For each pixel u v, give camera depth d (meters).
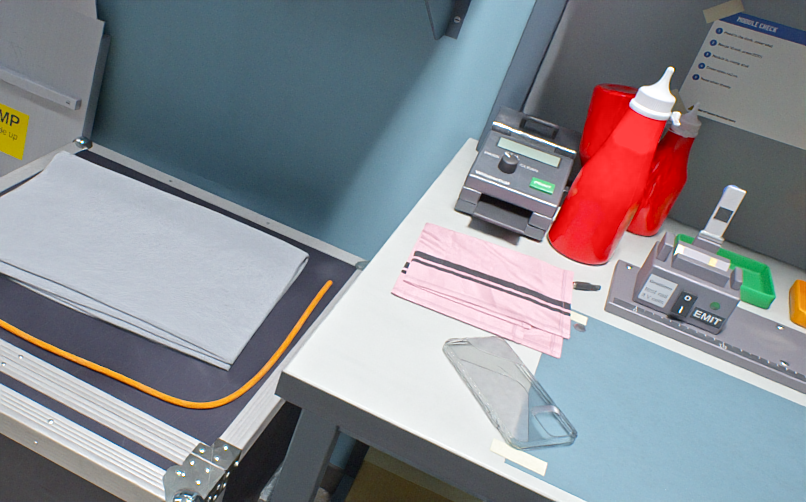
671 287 0.977
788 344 1.001
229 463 0.983
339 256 1.414
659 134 1.002
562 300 0.991
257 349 1.169
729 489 0.781
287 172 1.538
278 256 1.332
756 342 0.988
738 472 0.805
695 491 0.769
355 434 0.842
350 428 0.779
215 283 1.253
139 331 1.135
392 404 0.776
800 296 1.135
